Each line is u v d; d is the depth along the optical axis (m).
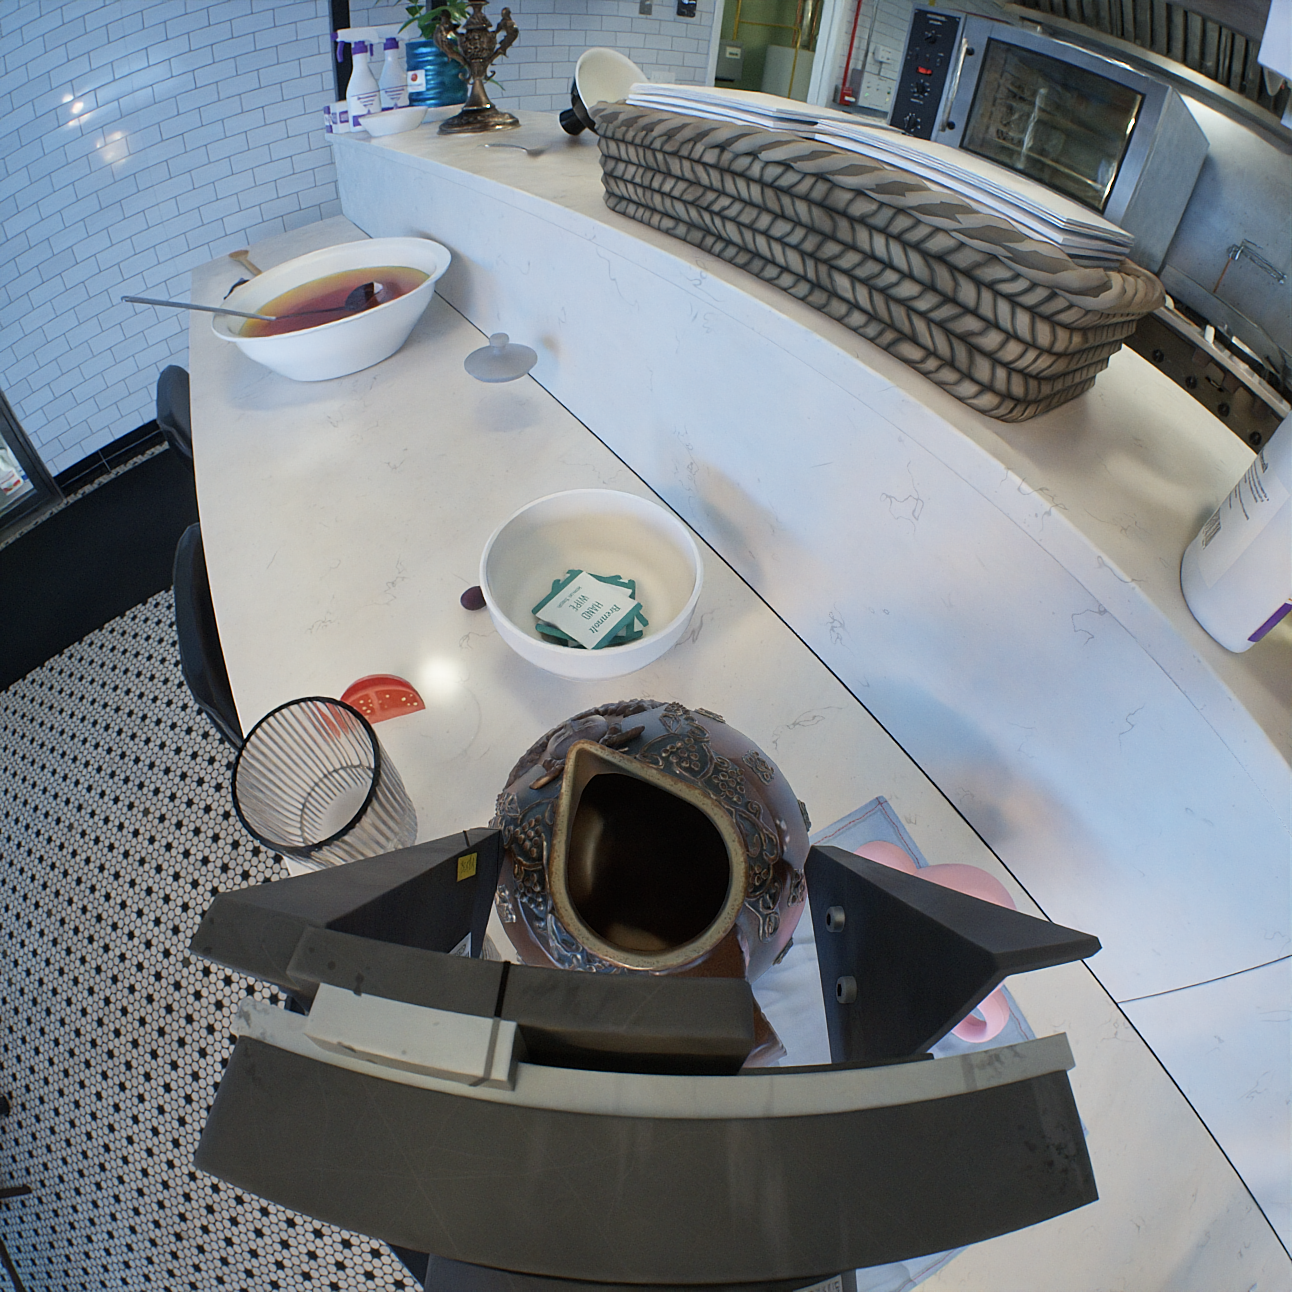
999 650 0.288
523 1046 0.055
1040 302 0.189
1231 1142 0.182
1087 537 0.207
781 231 0.279
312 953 0.055
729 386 0.377
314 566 0.447
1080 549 0.210
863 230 0.237
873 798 0.369
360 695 0.362
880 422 0.291
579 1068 0.060
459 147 0.602
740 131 0.249
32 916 0.890
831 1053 0.112
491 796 0.353
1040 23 1.302
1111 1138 0.221
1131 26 0.975
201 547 0.588
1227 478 0.273
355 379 0.616
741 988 0.057
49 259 1.116
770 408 0.355
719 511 0.455
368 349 0.586
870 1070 0.051
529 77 1.754
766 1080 0.051
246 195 1.505
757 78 3.819
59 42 0.554
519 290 0.554
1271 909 0.168
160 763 1.211
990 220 0.182
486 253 0.576
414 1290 0.621
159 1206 0.581
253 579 0.435
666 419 0.455
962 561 0.286
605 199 0.388
